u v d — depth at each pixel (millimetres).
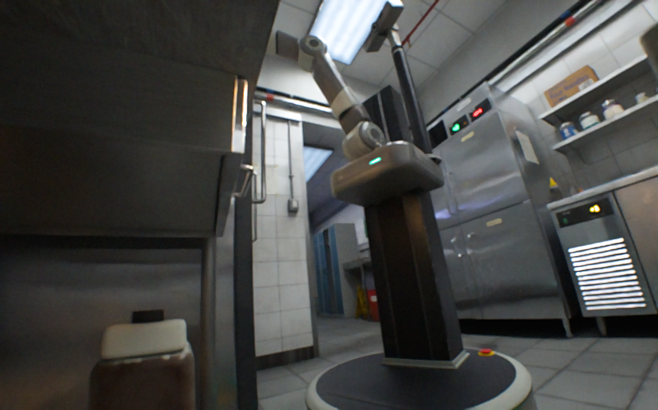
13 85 207
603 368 957
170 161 327
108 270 601
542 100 2241
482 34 2804
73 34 244
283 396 1234
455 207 2213
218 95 315
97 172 325
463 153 2157
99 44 260
